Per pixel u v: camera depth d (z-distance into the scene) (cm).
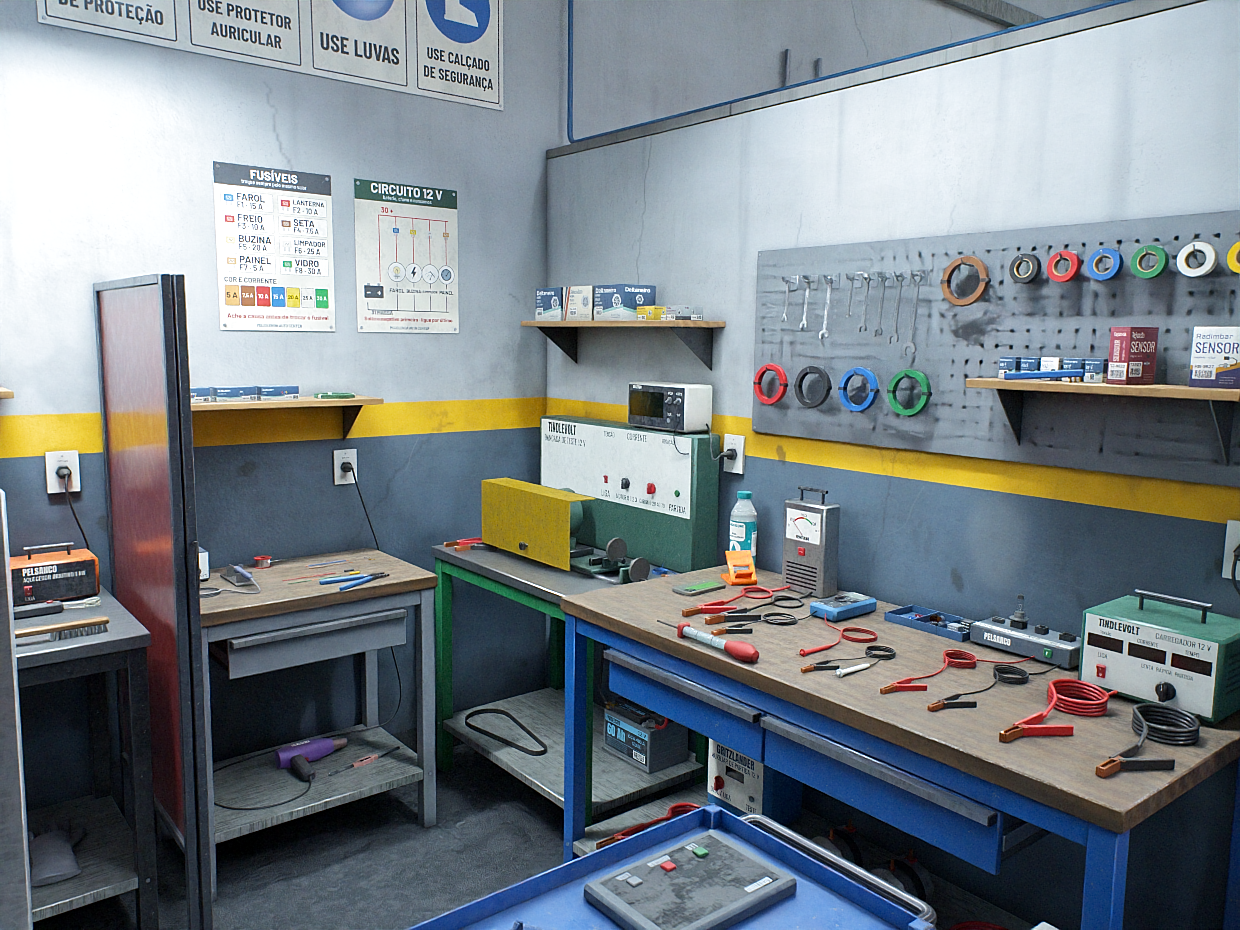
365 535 345.6
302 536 331.1
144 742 249.3
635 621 243.5
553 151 371.0
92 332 284.4
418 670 311.6
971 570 244.9
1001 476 236.7
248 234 308.5
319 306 325.4
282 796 296.0
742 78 435.8
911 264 250.3
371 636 297.2
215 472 310.6
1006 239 229.7
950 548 249.1
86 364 284.4
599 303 327.3
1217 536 200.6
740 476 306.0
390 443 347.7
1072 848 230.0
